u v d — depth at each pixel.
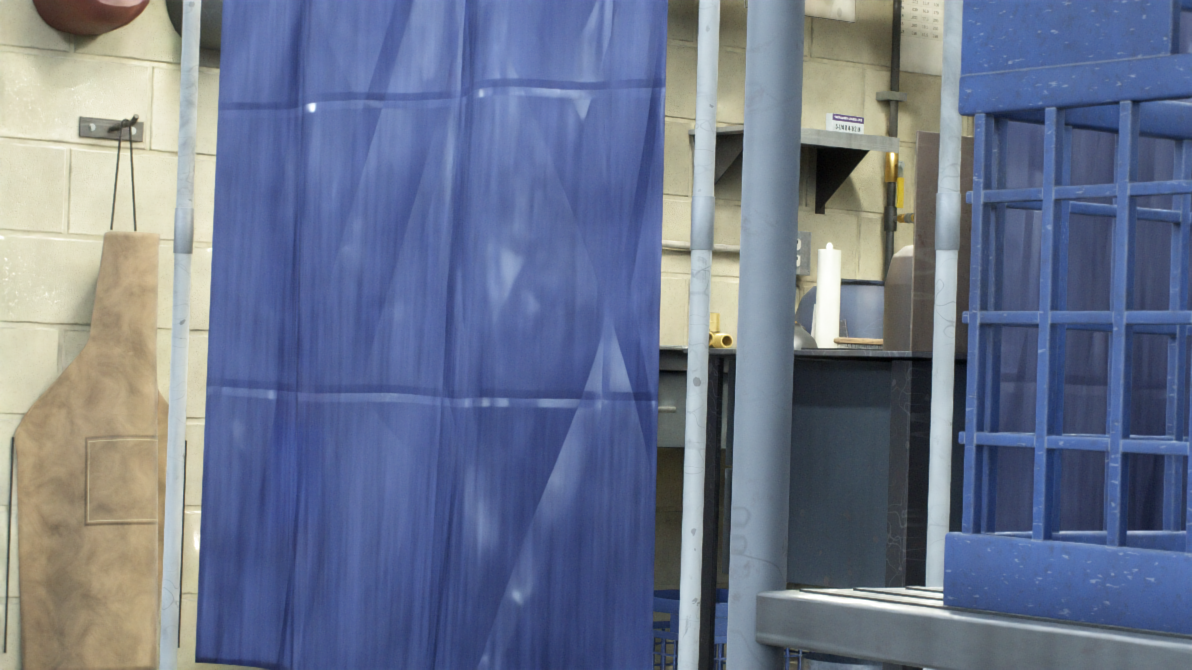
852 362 3.951
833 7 6.672
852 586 3.934
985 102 1.083
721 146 6.387
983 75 1.085
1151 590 1.005
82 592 5.366
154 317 5.429
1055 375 1.055
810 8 6.629
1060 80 1.051
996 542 1.070
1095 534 1.134
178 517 4.227
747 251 1.165
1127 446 1.019
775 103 1.161
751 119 1.166
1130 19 1.025
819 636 1.119
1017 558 1.060
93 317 5.440
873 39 6.754
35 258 5.443
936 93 6.880
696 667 3.586
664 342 6.376
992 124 1.088
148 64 5.591
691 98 6.419
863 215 6.744
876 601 1.115
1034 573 1.053
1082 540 1.129
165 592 4.223
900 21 6.745
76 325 5.500
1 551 5.404
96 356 5.426
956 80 3.397
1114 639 0.991
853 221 6.719
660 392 5.445
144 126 5.582
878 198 6.768
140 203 5.578
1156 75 1.012
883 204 6.778
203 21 5.533
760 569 1.158
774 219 1.160
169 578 4.222
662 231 6.370
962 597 1.084
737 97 6.500
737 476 1.165
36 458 5.438
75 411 5.430
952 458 3.854
